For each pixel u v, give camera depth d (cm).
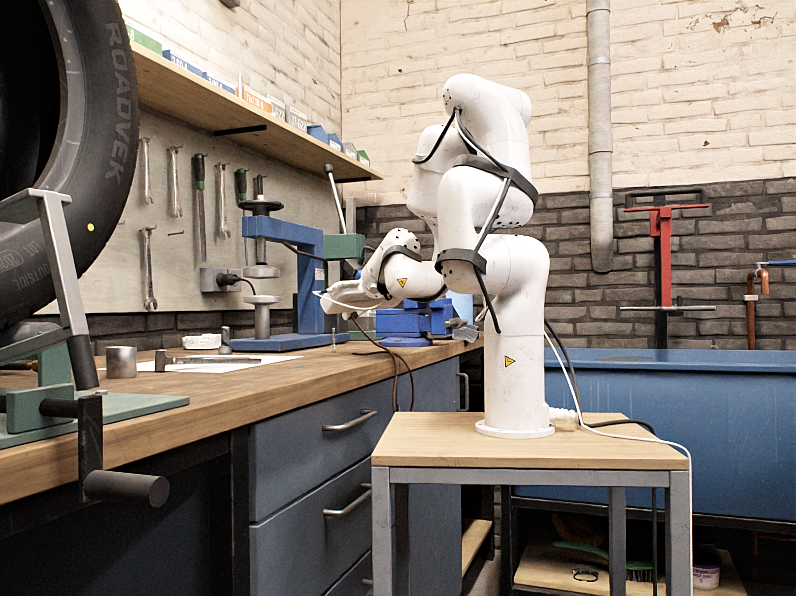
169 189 166.8
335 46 271.0
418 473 83.7
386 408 131.3
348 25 274.6
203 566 87.1
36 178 91.5
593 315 238.8
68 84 79.1
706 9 225.2
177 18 173.4
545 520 245.0
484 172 95.1
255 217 148.0
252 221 148.3
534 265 94.9
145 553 90.7
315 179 247.4
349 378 108.8
